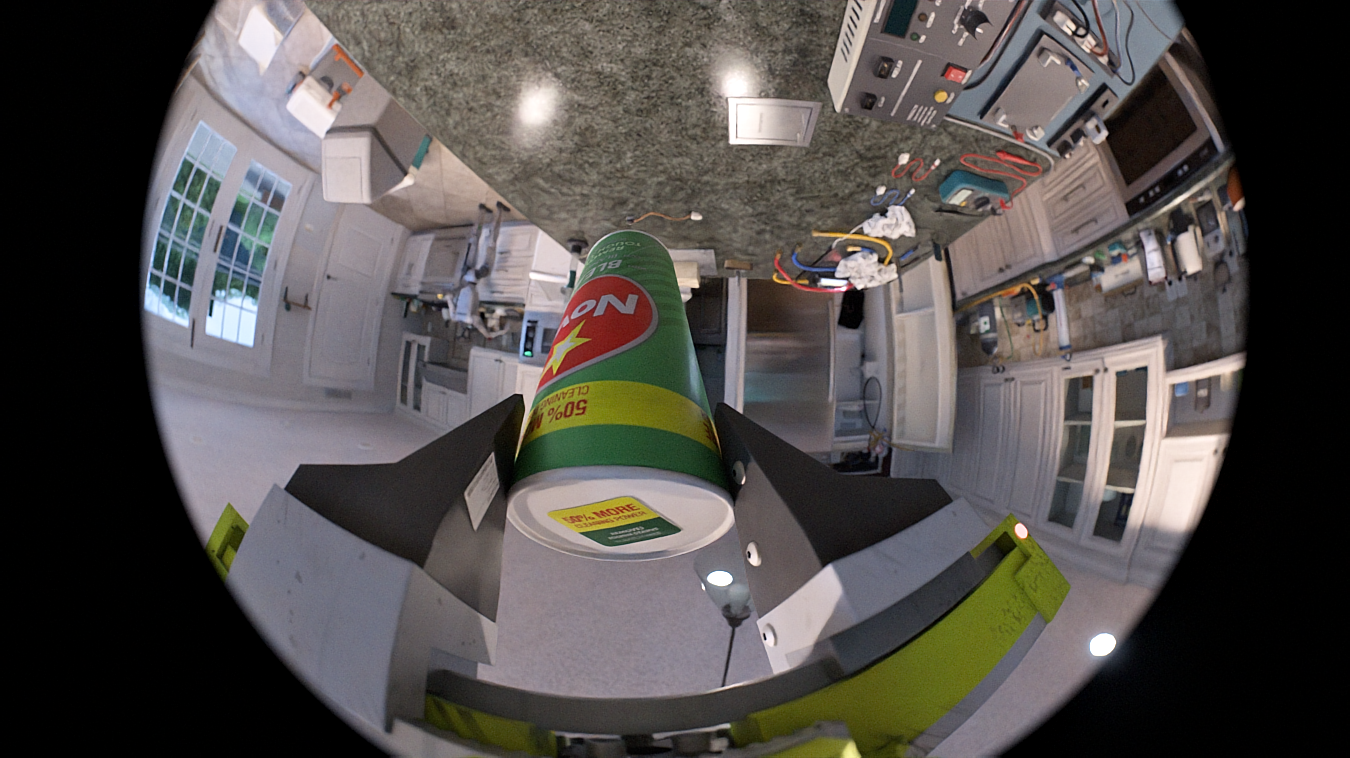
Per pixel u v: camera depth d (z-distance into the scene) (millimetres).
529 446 66
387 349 2707
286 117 730
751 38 315
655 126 493
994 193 455
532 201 749
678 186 677
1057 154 310
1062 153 275
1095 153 483
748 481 64
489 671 320
